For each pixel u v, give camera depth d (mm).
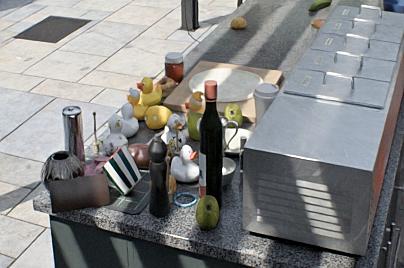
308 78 1880
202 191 1716
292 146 1543
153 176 1680
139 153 1892
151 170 1676
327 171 1485
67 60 5651
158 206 1701
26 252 3302
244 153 1551
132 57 5687
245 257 1582
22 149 4260
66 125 1840
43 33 6308
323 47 2105
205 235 1640
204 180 1700
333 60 2005
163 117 2121
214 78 2446
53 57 5722
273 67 2608
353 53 1958
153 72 5381
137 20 6588
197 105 2113
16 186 3859
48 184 1755
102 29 6361
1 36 6261
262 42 2862
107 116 4676
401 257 3234
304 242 1566
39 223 3527
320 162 1485
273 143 1557
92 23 6533
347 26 2293
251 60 2676
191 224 1682
